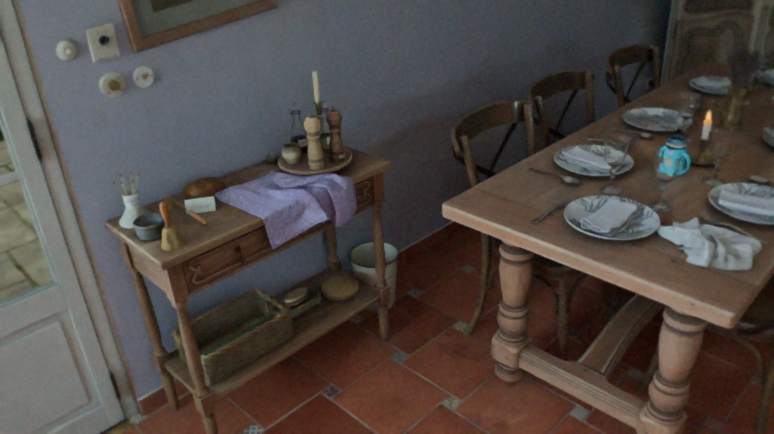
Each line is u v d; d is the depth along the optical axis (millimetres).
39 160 1818
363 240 2890
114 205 1990
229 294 2431
